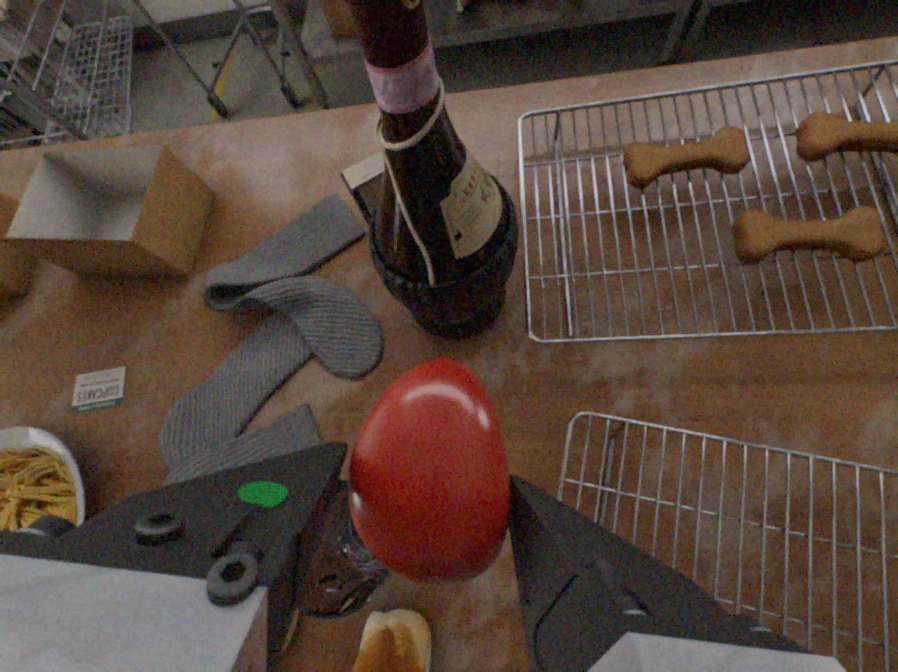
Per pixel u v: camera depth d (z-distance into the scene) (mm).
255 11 1758
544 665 75
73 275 430
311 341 343
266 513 67
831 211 302
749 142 299
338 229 374
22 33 1570
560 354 311
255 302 348
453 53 1628
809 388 273
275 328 359
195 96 1849
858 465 231
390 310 348
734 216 315
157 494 63
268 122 439
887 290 281
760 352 285
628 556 81
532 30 1313
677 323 274
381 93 143
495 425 99
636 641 53
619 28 1508
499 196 219
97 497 351
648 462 279
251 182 419
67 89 2047
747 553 254
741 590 250
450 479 89
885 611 212
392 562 95
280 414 341
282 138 428
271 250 384
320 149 414
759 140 328
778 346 284
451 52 1631
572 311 318
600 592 65
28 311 428
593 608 63
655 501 247
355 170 304
